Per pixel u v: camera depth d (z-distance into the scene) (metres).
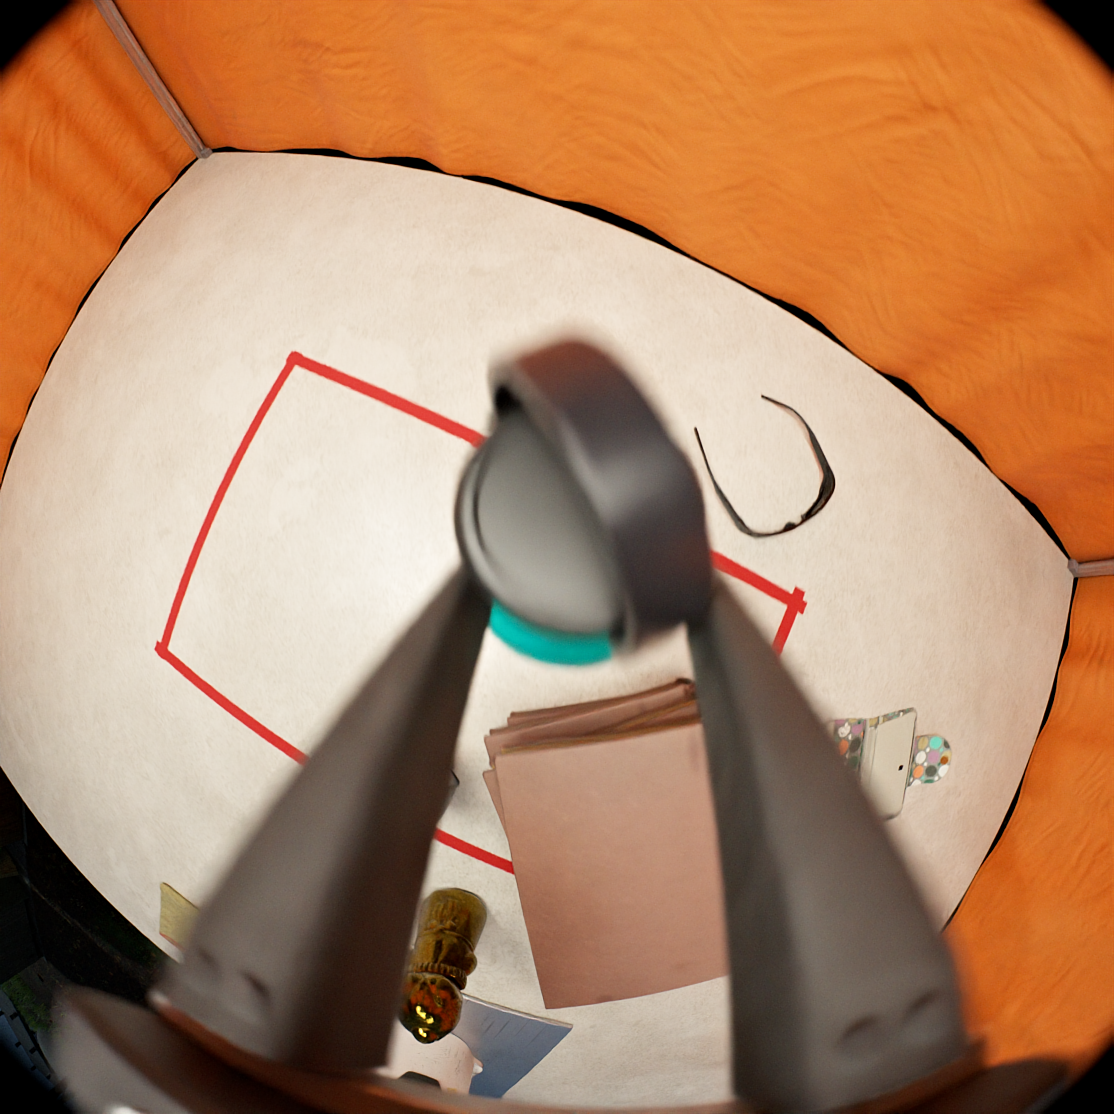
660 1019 0.411
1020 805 0.444
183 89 0.328
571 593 0.084
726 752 0.055
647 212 0.476
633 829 0.285
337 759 0.052
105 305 0.469
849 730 0.452
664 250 0.500
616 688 0.451
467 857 0.428
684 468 0.053
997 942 0.315
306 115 0.428
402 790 0.054
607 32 0.240
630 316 0.488
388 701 0.061
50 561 0.429
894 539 0.479
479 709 0.444
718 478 0.475
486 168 0.488
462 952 0.329
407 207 0.494
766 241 0.418
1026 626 0.480
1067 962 0.169
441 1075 0.316
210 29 0.209
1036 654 0.477
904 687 0.463
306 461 0.459
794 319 0.499
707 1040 0.406
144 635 0.431
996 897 0.372
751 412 0.484
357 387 0.468
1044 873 0.316
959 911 0.428
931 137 0.189
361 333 0.475
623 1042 0.404
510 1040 0.393
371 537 0.455
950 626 0.473
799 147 0.280
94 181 0.332
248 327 0.471
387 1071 0.298
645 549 0.054
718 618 0.071
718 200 0.395
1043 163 0.123
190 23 0.183
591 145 0.401
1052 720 0.457
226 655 0.436
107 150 0.312
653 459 0.052
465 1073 0.346
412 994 0.251
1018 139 0.126
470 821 0.433
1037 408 0.356
